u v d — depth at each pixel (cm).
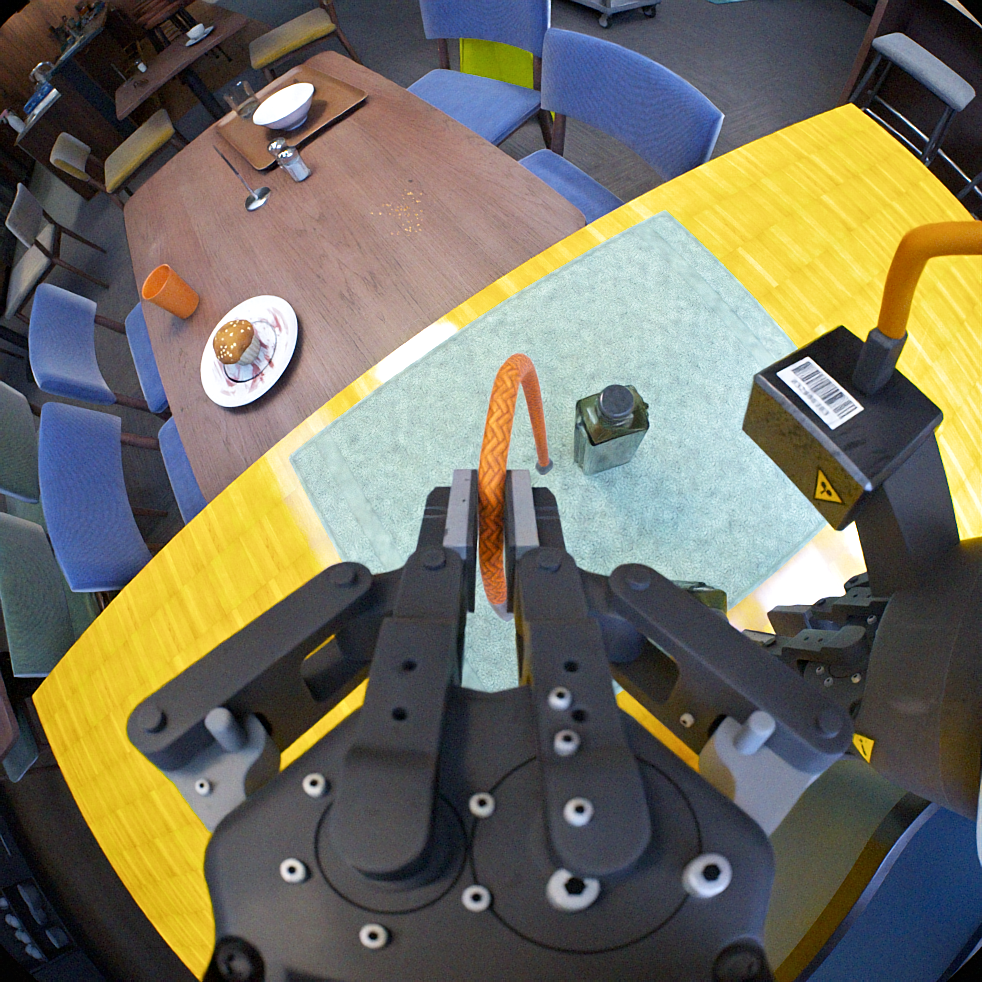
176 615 49.9
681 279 46.9
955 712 5.5
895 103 115.0
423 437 48.1
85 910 127.0
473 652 43.4
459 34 100.6
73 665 51.9
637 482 43.9
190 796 5.5
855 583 16.4
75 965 95.6
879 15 68.2
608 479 44.4
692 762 38.4
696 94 58.9
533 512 11.5
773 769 6.1
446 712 6.7
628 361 46.2
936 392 39.9
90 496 76.9
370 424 49.3
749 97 149.5
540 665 7.0
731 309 45.4
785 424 10.1
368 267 68.4
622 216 49.9
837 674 11.6
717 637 7.9
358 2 219.8
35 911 111.1
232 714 6.7
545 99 85.9
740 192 48.3
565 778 5.1
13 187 259.5
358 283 68.1
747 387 43.7
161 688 6.5
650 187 146.0
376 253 68.8
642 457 44.3
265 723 7.8
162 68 117.8
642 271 47.8
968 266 41.0
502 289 50.3
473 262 65.5
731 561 41.1
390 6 208.8
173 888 42.9
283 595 47.9
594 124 85.1
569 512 44.4
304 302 69.3
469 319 50.2
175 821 44.9
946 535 8.3
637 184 147.0
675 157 72.9
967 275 40.9
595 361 46.7
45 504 65.6
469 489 12.4
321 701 8.7
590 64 70.8
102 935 122.3
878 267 43.6
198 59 250.6
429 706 6.3
